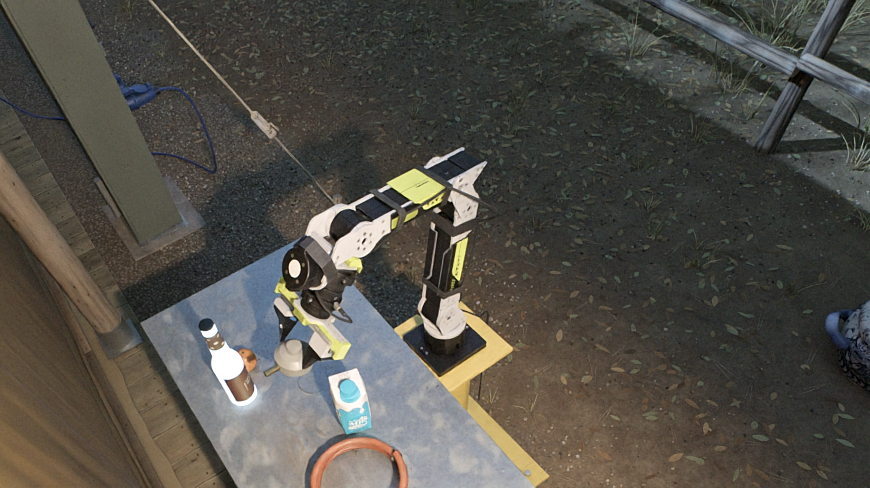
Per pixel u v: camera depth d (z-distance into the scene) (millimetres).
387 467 1140
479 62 3065
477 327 1399
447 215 1096
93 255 2641
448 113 2883
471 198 1019
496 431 2001
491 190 2594
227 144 2939
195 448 2103
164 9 3658
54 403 1527
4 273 1919
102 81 2099
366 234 898
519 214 2506
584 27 3127
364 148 2821
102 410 2115
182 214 2708
